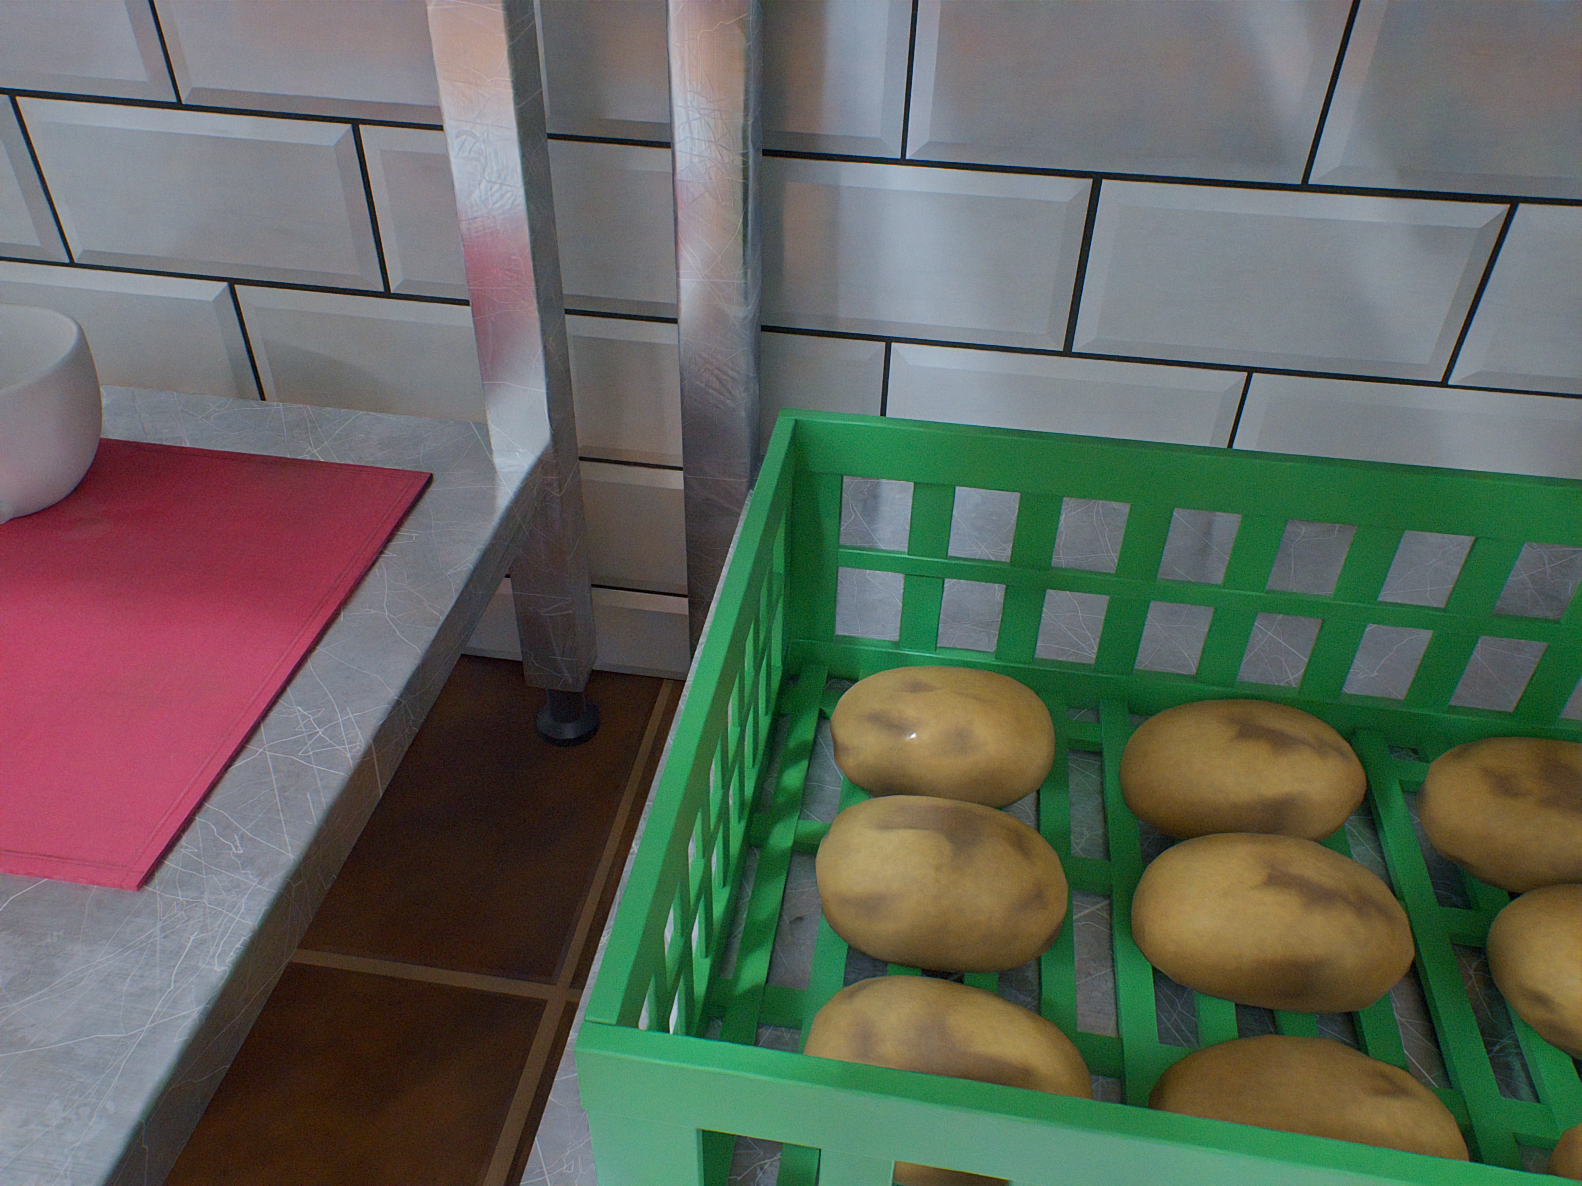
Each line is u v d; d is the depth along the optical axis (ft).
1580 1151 1.225
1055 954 1.532
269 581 2.035
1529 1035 1.461
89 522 2.156
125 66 2.301
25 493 2.098
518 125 1.999
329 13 2.182
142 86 2.322
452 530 2.174
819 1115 0.942
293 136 2.332
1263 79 2.012
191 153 2.381
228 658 1.886
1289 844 1.471
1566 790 1.545
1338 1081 1.221
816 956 1.524
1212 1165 0.898
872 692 1.677
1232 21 1.969
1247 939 1.388
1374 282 2.178
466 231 2.121
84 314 2.641
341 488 2.253
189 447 2.352
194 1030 1.413
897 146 2.173
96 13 2.251
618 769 2.796
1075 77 2.053
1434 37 1.942
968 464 1.687
